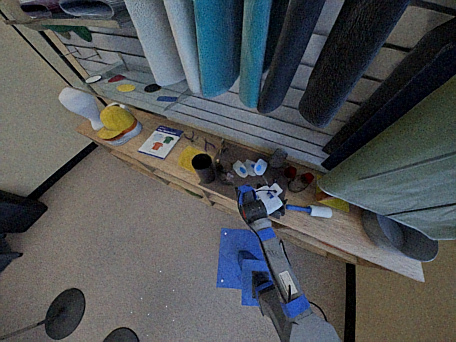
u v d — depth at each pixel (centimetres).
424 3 22.4
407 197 31.4
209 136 91.5
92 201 137.9
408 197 31.3
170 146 84.8
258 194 44.9
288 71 13.9
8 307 88.7
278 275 22.5
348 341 83.2
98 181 150.6
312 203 67.4
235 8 14.8
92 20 23.7
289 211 65.1
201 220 130.2
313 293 101.1
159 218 130.4
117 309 93.9
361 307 85.7
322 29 31.5
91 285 100.7
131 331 87.0
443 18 22.1
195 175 75.2
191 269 109.0
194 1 11.4
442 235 34.7
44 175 137.3
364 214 62.2
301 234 88.5
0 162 105.3
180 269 108.8
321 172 77.3
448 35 19.6
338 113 46.3
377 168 29.1
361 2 8.8
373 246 56.8
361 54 9.8
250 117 64.6
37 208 122.9
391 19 7.7
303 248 118.2
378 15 8.1
